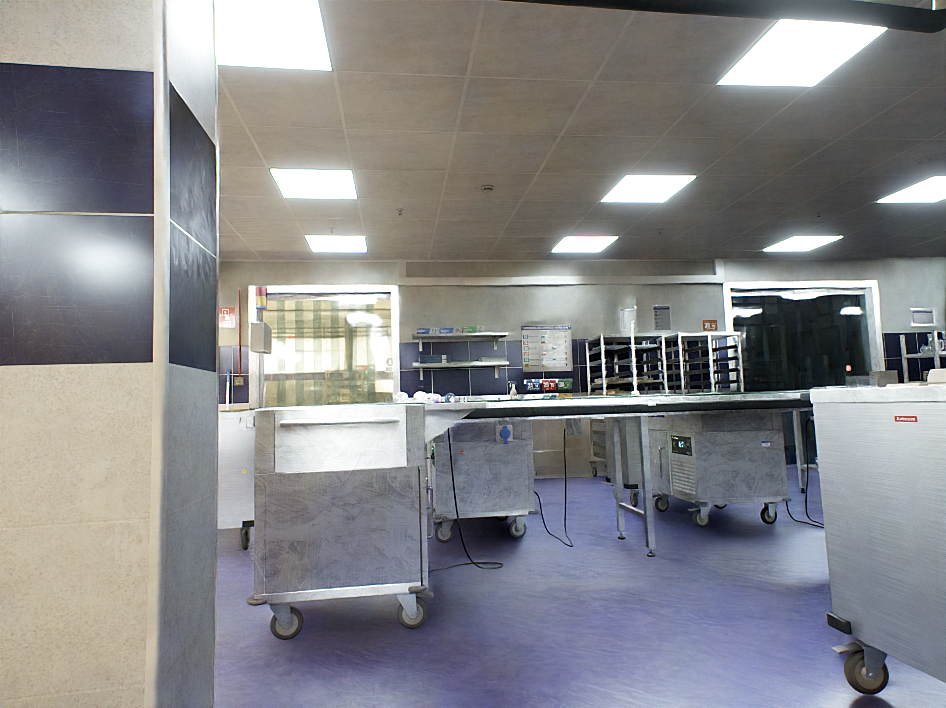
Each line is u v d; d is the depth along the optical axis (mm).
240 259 6892
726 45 3056
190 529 1463
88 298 1308
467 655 2151
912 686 1869
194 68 1583
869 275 7909
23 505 1257
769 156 4471
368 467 2382
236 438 3887
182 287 1440
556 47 3007
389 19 2753
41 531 1257
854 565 1811
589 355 7336
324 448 2367
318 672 2062
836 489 1871
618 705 1775
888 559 1689
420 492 2413
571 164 4464
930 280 8011
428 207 5307
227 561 3652
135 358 1309
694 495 4138
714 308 7598
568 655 2125
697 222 6052
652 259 7550
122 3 1374
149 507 1286
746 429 4171
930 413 1546
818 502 5019
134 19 1374
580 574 3104
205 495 1579
